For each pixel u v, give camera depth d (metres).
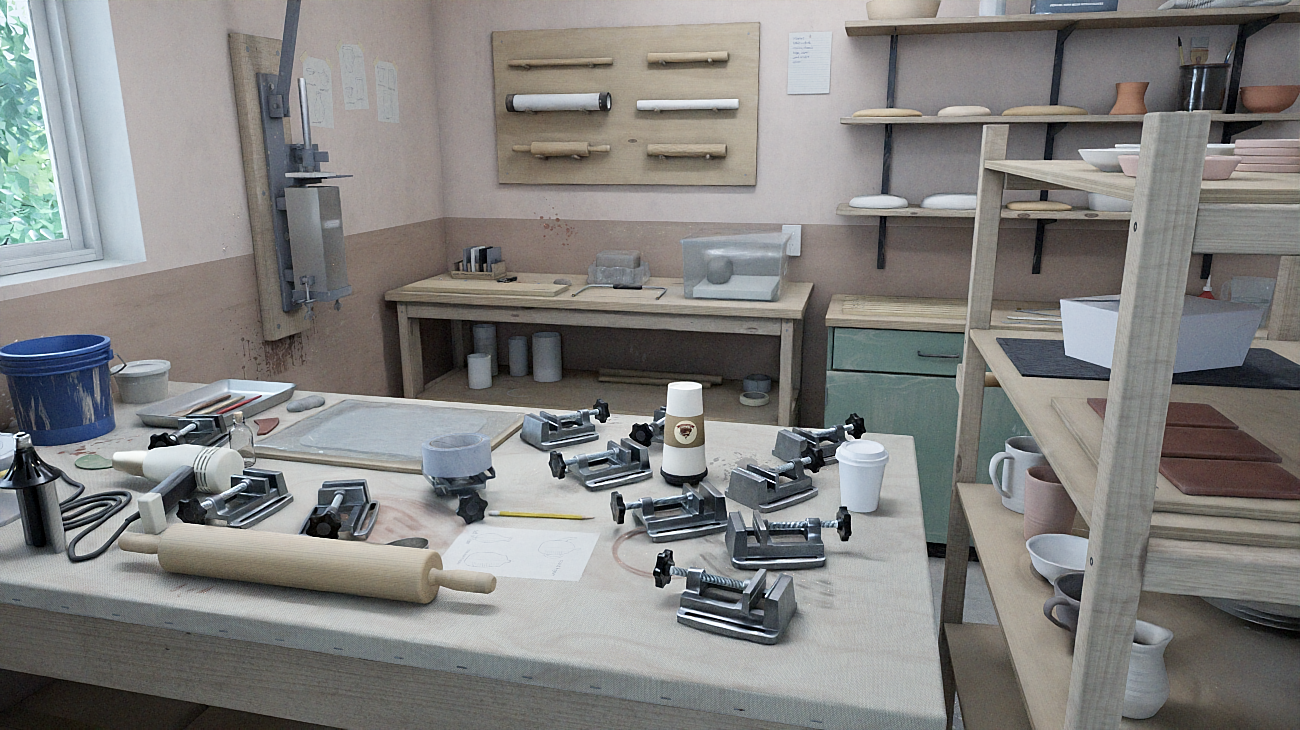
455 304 3.155
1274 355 1.383
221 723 1.634
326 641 1.084
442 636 1.058
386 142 3.195
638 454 1.546
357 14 2.974
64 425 1.718
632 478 1.519
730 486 1.452
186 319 2.306
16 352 1.765
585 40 3.318
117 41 2.049
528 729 1.092
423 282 3.268
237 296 2.487
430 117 3.498
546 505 1.432
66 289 1.956
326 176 2.526
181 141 2.255
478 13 3.413
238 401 1.999
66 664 1.267
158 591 1.166
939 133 3.114
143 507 1.316
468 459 1.387
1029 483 1.404
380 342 3.233
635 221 3.462
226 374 2.462
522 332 3.699
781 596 1.052
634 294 3.108
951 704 1.794
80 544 1.302
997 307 3.054
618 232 3.490
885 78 3.113
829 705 0.936
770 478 1.428
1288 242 0.687
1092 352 1.335
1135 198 0.725
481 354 3.447
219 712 1.665
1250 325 1.287
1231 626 1.182
